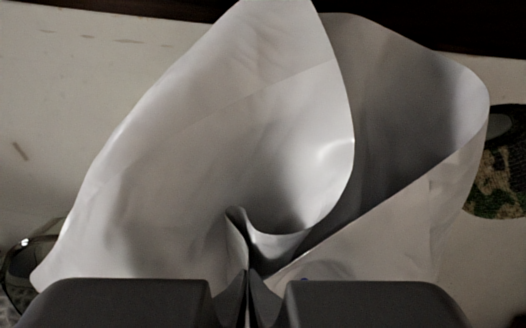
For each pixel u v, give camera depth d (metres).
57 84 0.180
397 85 0.179
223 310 0.080
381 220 0.117
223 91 0.133
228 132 0.143
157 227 0.139
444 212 0.136
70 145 0.195
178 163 0.139
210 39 0.129
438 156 0.171
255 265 0.158
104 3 0.816
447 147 0.165
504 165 0.151
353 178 0.159
